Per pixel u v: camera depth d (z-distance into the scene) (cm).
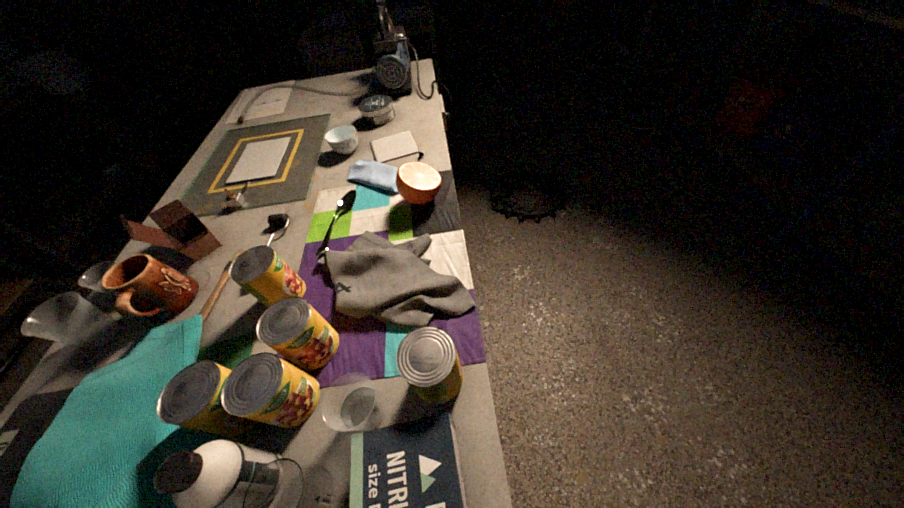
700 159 199.5
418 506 32.2
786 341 125.3
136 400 46.8
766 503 96.4
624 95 244.5
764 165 161.3
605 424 114.1
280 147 93.6
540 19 378.1
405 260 59.1
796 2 122.8
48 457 42.0
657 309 139.6
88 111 185.5
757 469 101.6
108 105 191.1
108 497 35.9
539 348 134.2
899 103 147.0
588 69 297.1
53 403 48.7
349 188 78.0
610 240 166.6
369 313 52.4
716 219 167.8
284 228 69.2
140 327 58.3
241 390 38.2
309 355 46.0
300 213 74.2
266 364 39.9
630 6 323.9
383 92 106.4
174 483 29.1
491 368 131.1
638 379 122.4
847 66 163.2
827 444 103.7
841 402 110.6
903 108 146.0
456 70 328.9
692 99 215.6
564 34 360.2
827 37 169.4
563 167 209.2
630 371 124.5
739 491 98.8
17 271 161.4
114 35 238.8
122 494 36.4
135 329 58.1
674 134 218.8
